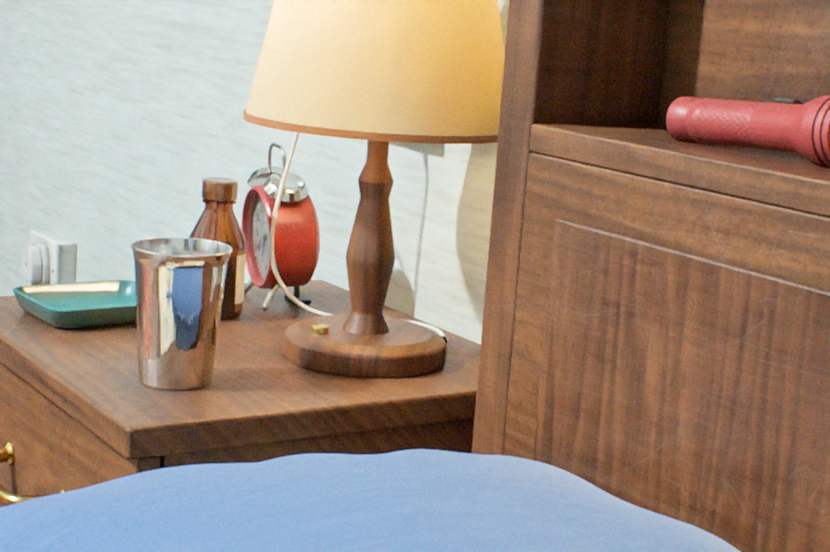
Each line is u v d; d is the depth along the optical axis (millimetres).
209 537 731
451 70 1147
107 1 2082
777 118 941
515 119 1085
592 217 1018
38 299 1362
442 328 1430
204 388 1145
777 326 878
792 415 871
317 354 1216
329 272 1604
